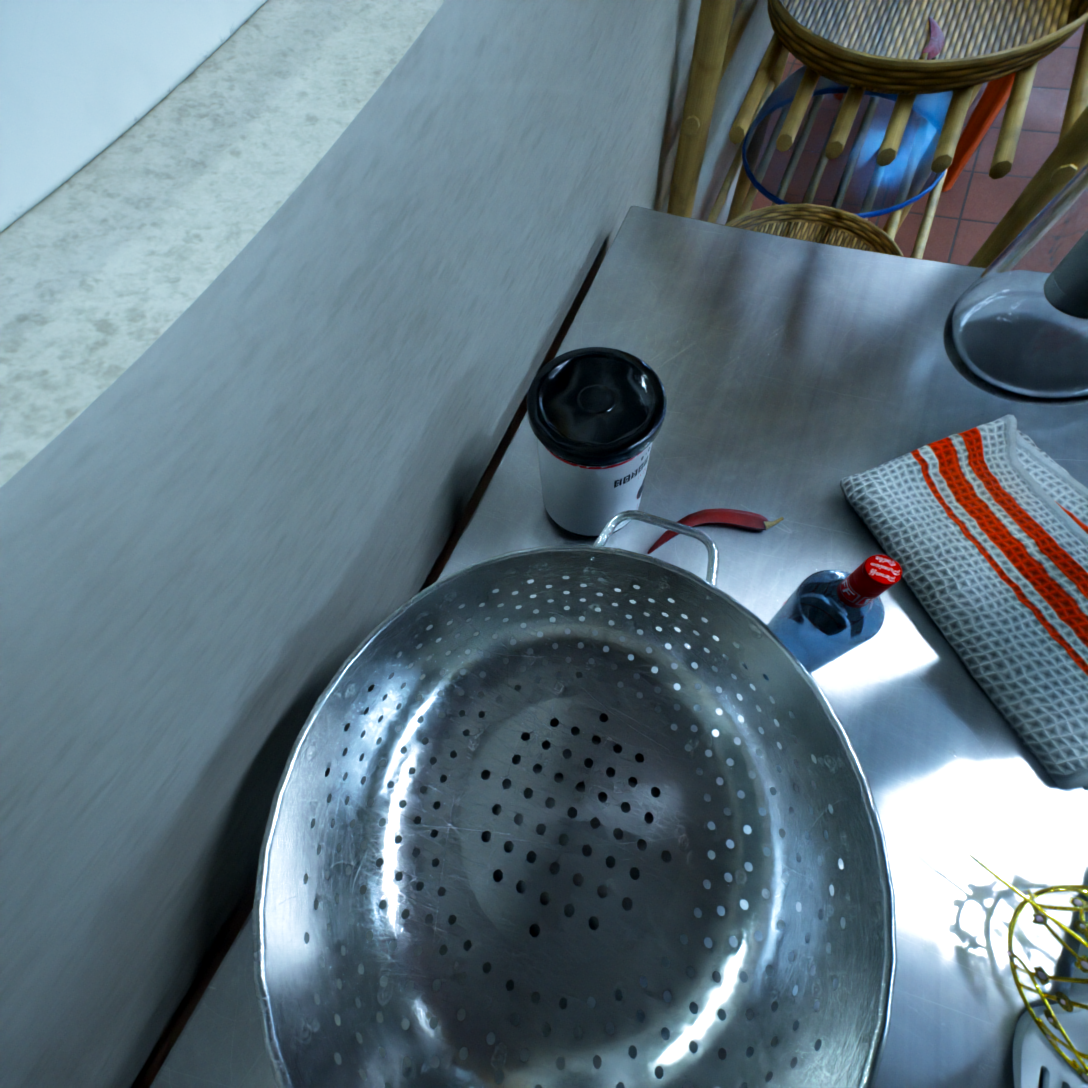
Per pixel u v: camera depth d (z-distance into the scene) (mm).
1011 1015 327
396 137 279
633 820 347
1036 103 1981
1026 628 390
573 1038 307
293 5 285
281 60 268
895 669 401
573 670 385
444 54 297
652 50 601
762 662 318
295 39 274
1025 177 1843
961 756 377
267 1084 317
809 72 739
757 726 349
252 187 234
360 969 334
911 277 562
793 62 2137
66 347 198
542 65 394
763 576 431
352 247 271
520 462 480
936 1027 324
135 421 202
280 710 337
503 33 341
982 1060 319
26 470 179
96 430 192
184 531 233
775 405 502
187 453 223
